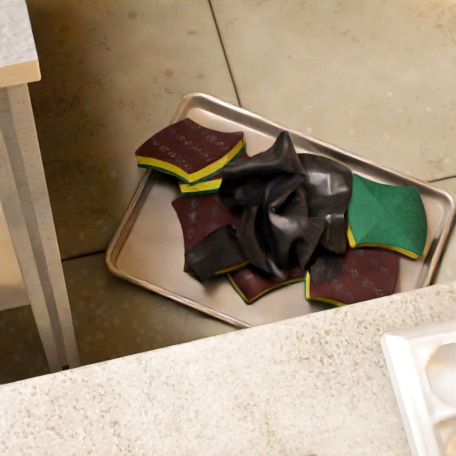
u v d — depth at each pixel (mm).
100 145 1746
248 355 711
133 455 682
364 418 702
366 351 719
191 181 1613
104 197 1714
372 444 696
